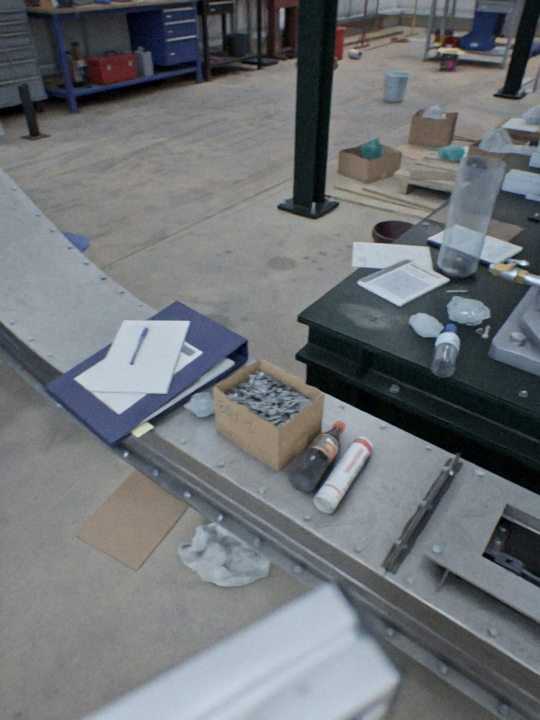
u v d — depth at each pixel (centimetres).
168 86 654.0
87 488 170.9
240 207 354.1
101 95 613.7
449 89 646.9
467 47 776.7
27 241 187.2
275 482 125.4
